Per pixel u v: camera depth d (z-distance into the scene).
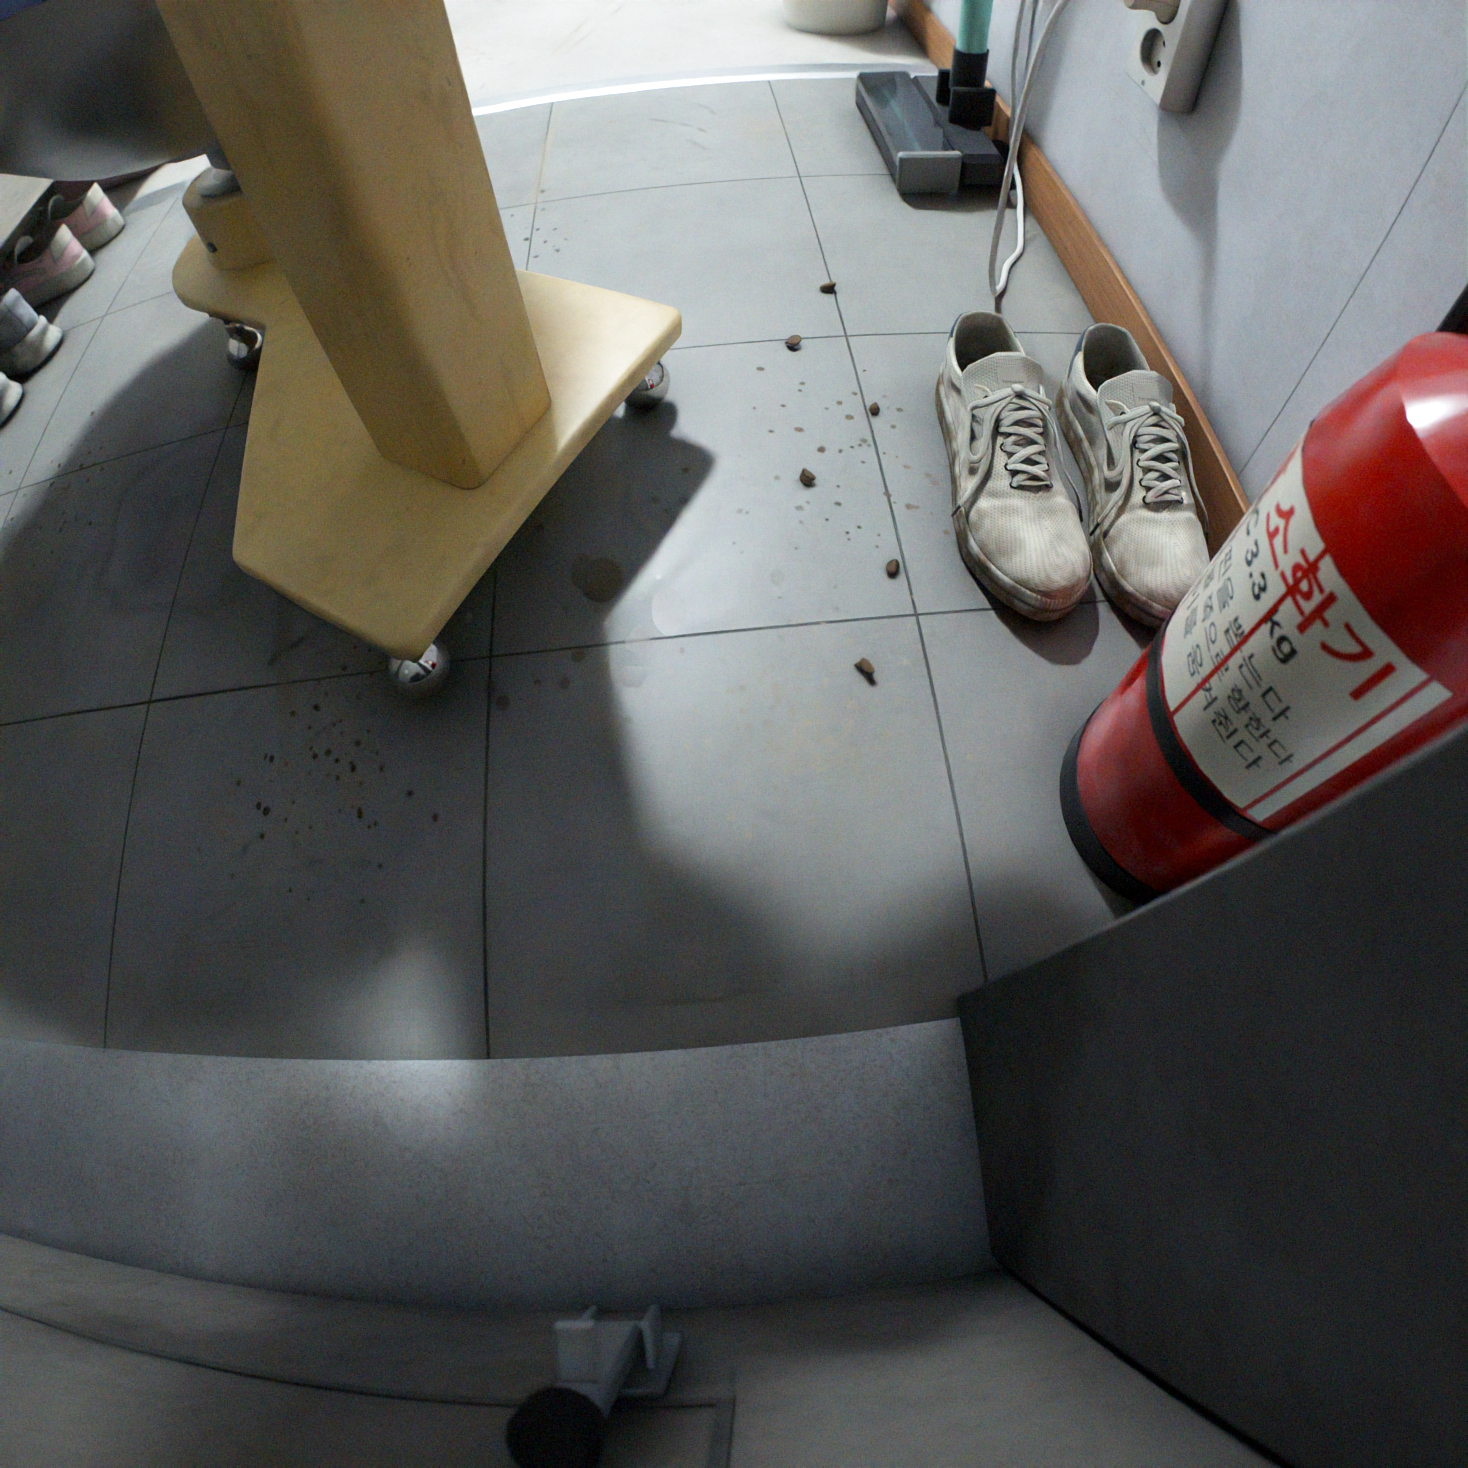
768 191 0.799
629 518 0.610
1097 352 0.613
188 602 0.599
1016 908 0.483
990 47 0.781
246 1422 0.198
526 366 0.482
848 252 0.745
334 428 0.535
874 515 0.605
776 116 0.881
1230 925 0.177
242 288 0.627
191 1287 0.358
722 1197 0.418
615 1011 0.466
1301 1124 0.144
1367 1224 0.117
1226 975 0.178
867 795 0.516
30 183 0.685
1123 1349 0.223
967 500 0.559
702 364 0.679
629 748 0.534
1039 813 0.507
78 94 0.332
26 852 0.511
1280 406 0.470
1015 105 0.748
